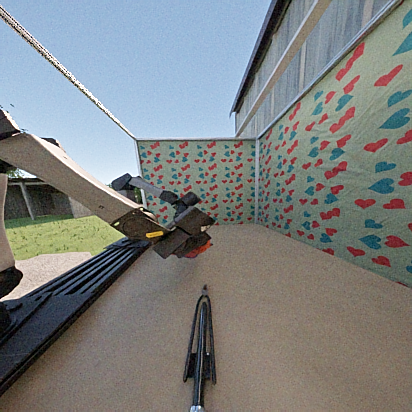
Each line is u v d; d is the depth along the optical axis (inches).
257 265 16.67
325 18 24.24
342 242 17.24
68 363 7.20
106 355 7.51
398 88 11.69
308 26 12.98
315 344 7.68
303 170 22.61
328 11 23.65
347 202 16.33
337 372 6.45
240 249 21.92
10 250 7.48
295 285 12.74
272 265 16.54
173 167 37.34
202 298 11.51
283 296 11.41
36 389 6.23
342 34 21.79
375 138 13.40
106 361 7.22
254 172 39.36
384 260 13.40
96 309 10.74
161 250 9.04
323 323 8.91
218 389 6.02
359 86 14.36
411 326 8.51
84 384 6.34
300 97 21.82
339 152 16.81
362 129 14.37
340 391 5.83
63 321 8.38
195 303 10.99
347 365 6.70
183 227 9.36
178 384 6.23
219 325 9.03
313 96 19.78
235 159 38.21
